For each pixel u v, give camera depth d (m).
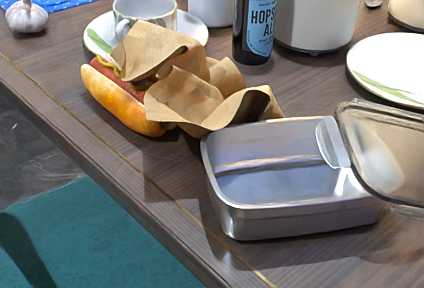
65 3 0.890
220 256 0.506
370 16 0.888
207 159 0.520
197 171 0.595
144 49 0.623
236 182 0.578
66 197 0.944
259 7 0.707
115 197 0.593
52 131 0.656
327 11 0.731
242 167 0.592
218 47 0.802
